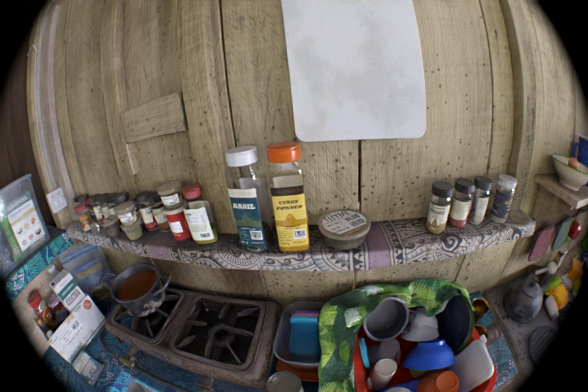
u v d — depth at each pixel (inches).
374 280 22.76
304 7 13.29
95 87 18.06
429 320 17.74
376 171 18.21
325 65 14.83
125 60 16.62
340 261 16.44
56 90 18.62
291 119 17.55
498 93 13.41
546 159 14.07
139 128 17.47
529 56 9.61
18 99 15.58
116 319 18.86
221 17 15.06
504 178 14.09
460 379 11.01
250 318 24.96
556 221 15.42
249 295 26.03
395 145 17.16
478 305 18.50
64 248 22.31
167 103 16.31
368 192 19.01
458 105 14.87
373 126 15.93
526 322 12.77
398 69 14.09
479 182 14.88
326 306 20.26
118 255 28.35
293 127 17.78
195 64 15.04
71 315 16.05
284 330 24.18
